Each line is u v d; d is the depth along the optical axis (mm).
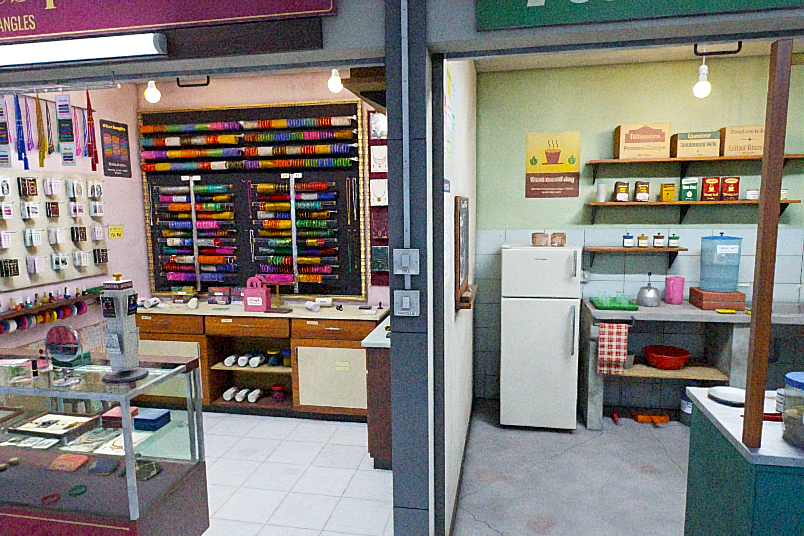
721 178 3704
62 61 1766
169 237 4346
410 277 1636
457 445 2774
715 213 3827
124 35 1711
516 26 1482
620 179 3920
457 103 2544
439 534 1892
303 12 1590
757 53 3591
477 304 4247
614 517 2679
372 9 1570
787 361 3863
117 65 1759
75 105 3647
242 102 4091
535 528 2597
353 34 1590
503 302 3605
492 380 4304
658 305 3720
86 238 3649
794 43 3371
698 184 3823
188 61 1722
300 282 4176
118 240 4067
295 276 4054
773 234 1497
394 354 1685
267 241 4071
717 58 3696
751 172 3748
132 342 2122
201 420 2432
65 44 1711
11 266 3098
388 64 1570
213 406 4102
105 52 1693
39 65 1785
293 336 3851
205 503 2473
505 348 3644
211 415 4053
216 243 4128
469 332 3590
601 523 2631
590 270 4045
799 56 1433
